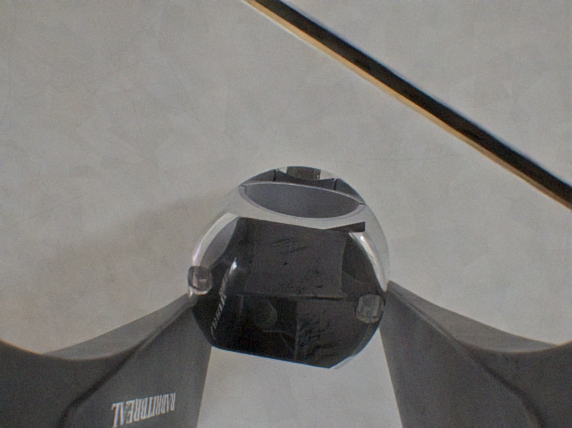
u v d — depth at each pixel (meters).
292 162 0.159
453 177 0.154
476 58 0.146
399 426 0.176
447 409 0.089
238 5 0.150
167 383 0.100
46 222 0.174
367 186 0.158
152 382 0.090
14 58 0.162
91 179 0.168
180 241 0.170
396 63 0.149
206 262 0.109
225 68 0.155
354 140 0.155
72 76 0.161
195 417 0.125
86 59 0.159
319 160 0.158
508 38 0.143
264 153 0.159
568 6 0.140
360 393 0.175
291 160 0.159
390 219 0.160
